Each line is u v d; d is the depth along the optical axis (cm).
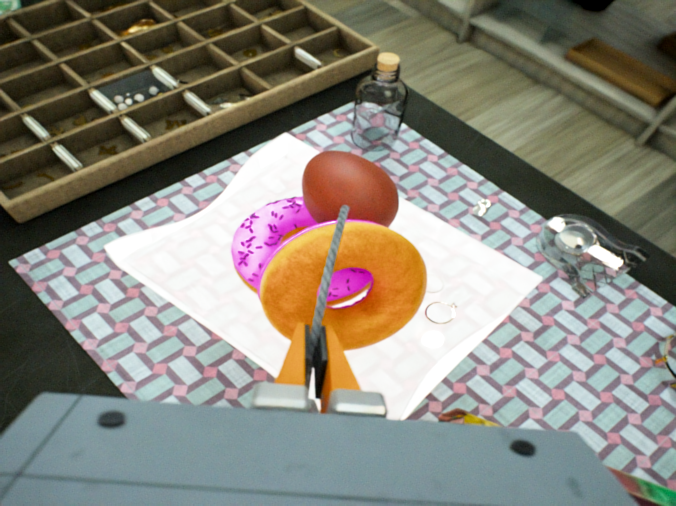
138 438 12.9
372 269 34.9
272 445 13.2
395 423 14.9
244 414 14.4
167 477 11.7
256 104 48.6
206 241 43.2
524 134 175.4
